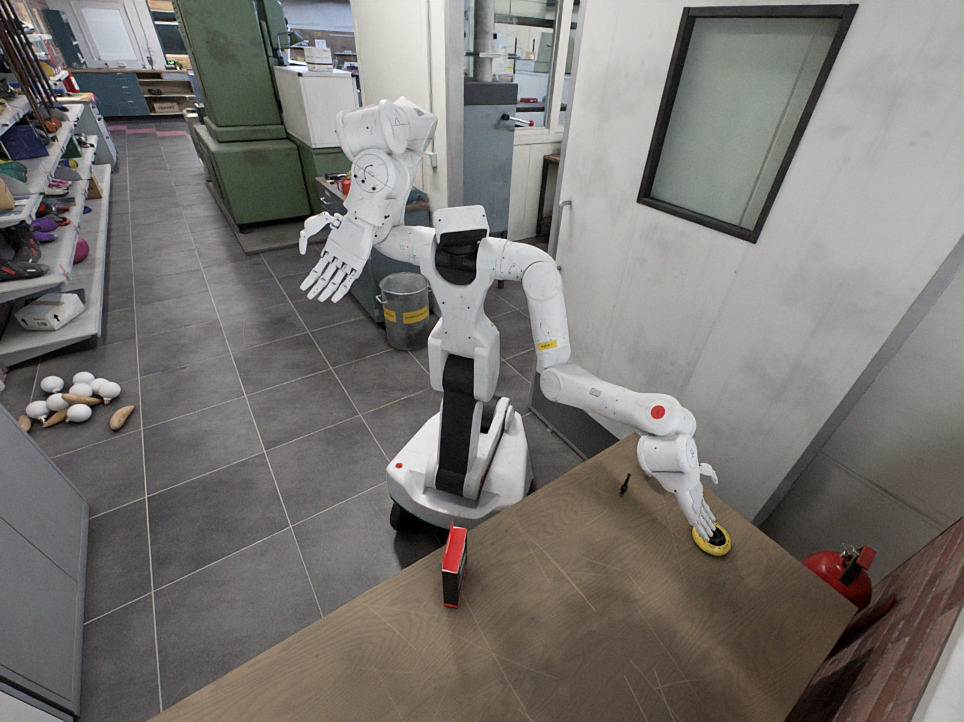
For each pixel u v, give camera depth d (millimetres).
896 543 1161
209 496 1890
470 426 1421
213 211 4854
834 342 1081
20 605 1187
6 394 2330
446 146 2382
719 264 1264
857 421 1147
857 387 1069
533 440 2265
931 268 888
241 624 1487
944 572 853
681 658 772
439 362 1312
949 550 915
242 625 1485
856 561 911
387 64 2642
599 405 955
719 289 1289
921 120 831
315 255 4018
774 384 1243
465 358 1356
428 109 2419
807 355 1144
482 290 1106
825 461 1249
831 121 945
